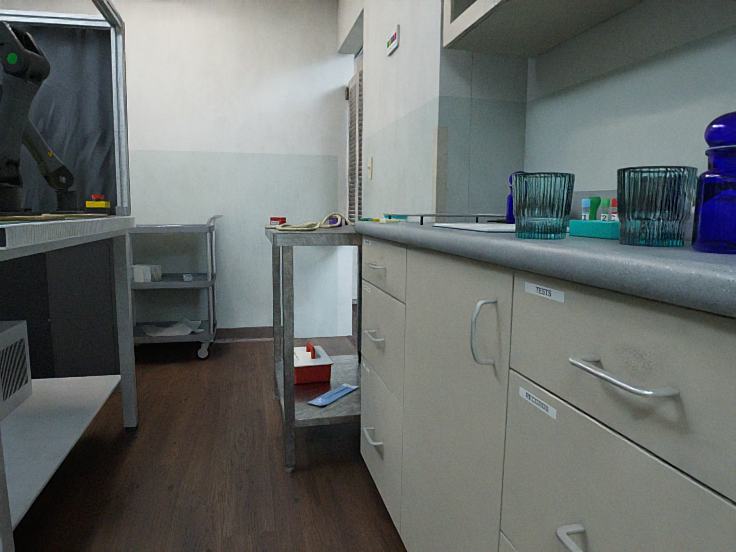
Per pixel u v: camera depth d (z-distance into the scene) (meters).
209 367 2.918
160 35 3.148
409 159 1.943
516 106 1.705
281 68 3.348
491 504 0.760
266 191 3.427
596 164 1.373
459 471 0.878
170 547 1.348
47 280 2.093
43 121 1.903
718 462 0.382
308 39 3.364
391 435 1.305
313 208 3.517
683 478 0.415
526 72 1.698
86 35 1.907
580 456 0.550
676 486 0.422
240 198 3.393
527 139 1.713
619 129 1.282
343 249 3.605
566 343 0.573
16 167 1.193
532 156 1.686
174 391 2.524
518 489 0.682
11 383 1.664
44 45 1.871
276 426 2.135
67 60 1.896
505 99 1.692
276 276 2.355
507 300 0.705
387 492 1.354
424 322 1.043
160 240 3.306
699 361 0.399
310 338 3.607
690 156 1.072
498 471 0.738
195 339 2.995
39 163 1.523
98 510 1.507
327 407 1.848
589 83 1.391
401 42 2.009
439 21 1.611
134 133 3.187
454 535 0.903
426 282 1.026
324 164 3.496
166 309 3.371
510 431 0.702
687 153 1.080
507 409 0.710
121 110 1.917
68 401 1.767
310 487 1.664
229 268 3.434
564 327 0.577
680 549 0.417
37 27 1.854
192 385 2.615
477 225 1.034
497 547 0.743
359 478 1.725
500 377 0.728
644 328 0.457
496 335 0.738
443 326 0.941
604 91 1.332
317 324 3.630
